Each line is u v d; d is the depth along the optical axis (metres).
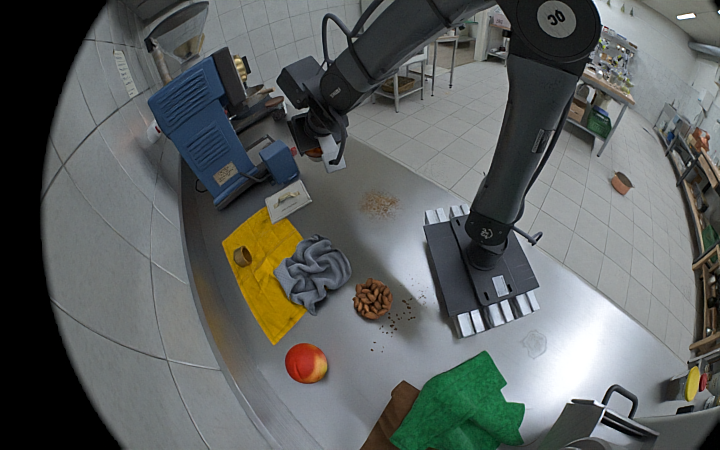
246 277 0.413
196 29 0.686
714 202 1.021
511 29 0.111
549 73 0.119
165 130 0.285
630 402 0.196
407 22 0.141
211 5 0.644
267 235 0.475
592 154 2.018
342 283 0.412
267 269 0.428
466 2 0.109
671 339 0.712
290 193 0.538
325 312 0.381
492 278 0.362
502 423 0.234
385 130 2.151
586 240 1.346
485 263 0.356
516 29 0.100
